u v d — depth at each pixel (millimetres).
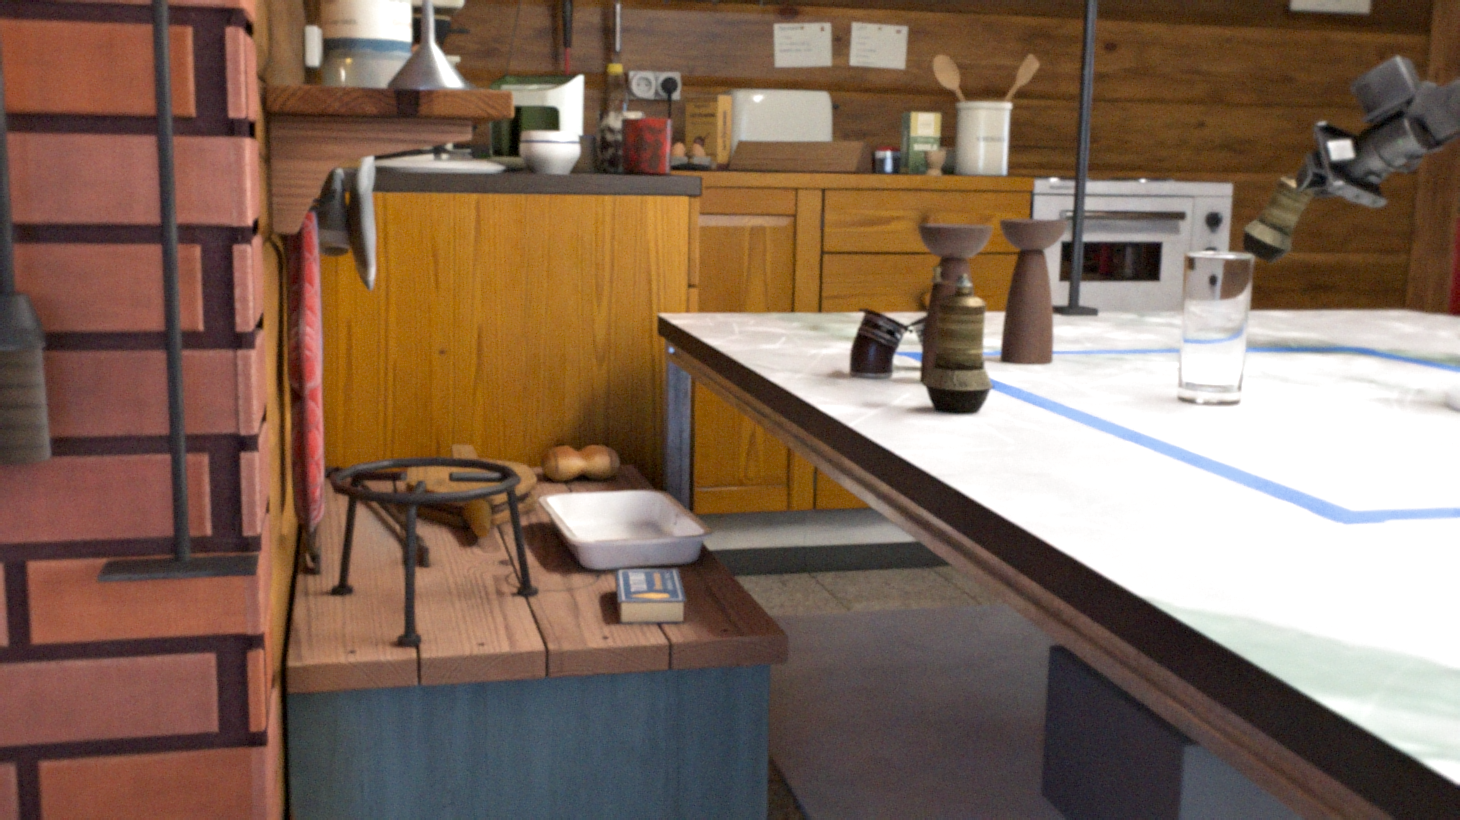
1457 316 4577
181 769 1119
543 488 2047
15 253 1035
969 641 2342
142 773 1113
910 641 2337
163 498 1085
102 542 1087
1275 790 744
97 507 1076
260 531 1105
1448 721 668
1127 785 1566
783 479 3461
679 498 2366
